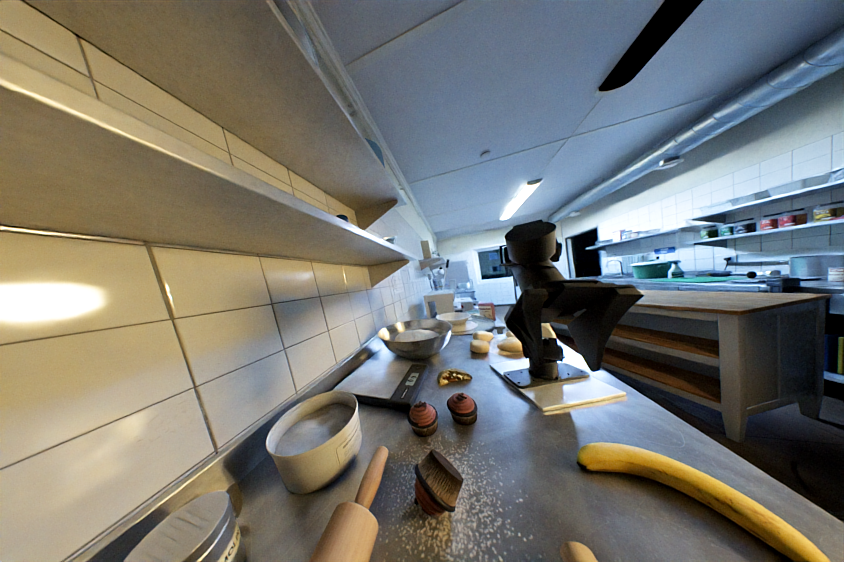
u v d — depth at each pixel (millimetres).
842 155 1179
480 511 222
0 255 172
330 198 690
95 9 212
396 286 1242
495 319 1549
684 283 1563
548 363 434
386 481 268
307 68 291
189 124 323
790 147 1349
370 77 964
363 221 845
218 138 363
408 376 518
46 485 174
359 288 781
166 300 265
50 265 192
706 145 1762
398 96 1079
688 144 1567
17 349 172
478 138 1490
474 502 231
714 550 174
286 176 509
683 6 793
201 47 253
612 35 905
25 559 162
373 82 990
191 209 184
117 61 258
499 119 1327
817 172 1266
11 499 160
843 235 1218
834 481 687
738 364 810
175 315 270
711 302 939
